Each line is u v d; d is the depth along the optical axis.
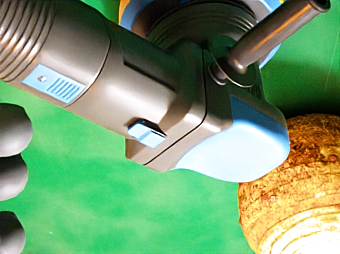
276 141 0.419
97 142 0.585
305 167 0.502
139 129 0.383
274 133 0.418
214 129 0.387
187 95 0.381
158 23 0.447
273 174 0.511
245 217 0.532
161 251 0.723
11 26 0.335
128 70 0.367
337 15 0.486
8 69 0.351
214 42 0.394
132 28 0.457
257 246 0.533
